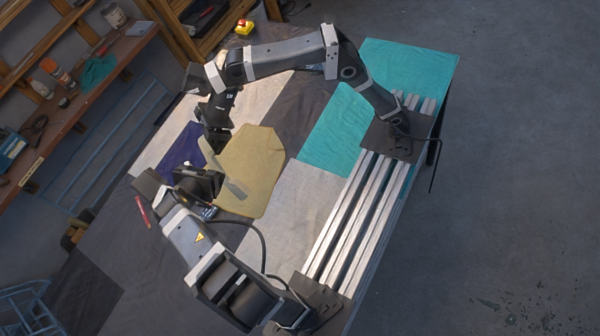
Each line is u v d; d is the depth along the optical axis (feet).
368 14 8.686
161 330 3.128
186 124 4.436
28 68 4.742
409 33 7.977
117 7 5.596
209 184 2.502
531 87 6.417
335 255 2.958
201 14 7.155
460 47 7.377
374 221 3.022
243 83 2.484
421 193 5.951
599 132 5.591
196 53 6.919
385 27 8.282
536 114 6.106
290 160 3.734
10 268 5.914
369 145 3.403
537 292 4.687
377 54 4.202
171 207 2.013
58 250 6.747
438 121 4.914
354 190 3.222
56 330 5.898
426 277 5.239
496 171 5.783
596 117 5.742
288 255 3.201
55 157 6.063
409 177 3.283
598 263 4.614
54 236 6.567
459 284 5.056
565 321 4.385
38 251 6.346
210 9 7.283
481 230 5.366
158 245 3.616
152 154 4.326
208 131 2.613
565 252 4.837
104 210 4.067
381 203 3.089
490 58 7.021
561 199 5.239
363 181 3.365
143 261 3.563
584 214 5.017
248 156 3.903
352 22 8.676
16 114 5.197
